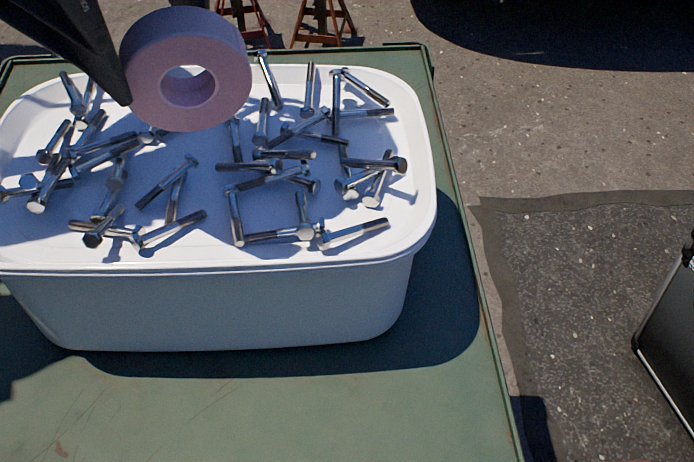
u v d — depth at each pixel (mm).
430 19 2127
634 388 1259
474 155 1696
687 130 1764
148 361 452
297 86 487
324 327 434
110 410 428
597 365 1292
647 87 1890
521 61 1973
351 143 452
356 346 460
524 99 1851
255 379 443
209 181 430
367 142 452
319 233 372
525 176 1645
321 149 449
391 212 408
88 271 363
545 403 1239
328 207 411
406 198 416
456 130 1761
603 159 1687
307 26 2099
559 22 2118
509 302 1391
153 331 427
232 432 418
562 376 1276
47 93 473
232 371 447
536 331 1344
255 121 466
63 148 449
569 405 1236
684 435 1195
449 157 581
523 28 2093
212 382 441
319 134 445
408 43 701
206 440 414
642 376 1276
